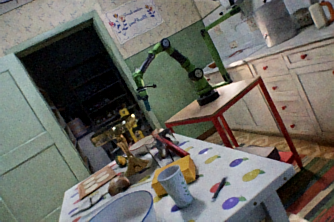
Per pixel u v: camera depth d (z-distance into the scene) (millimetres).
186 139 1336
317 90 1766
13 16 2770
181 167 904
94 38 5744
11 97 2647
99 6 3061
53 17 2900
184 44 3398
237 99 1604
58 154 2801
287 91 2022
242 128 3032
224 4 2635
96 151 4410
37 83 4024
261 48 2337
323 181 1633
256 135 2790
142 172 1219
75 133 4438
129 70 3146
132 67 3176
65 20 2940
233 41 3147
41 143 2718
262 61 2078
